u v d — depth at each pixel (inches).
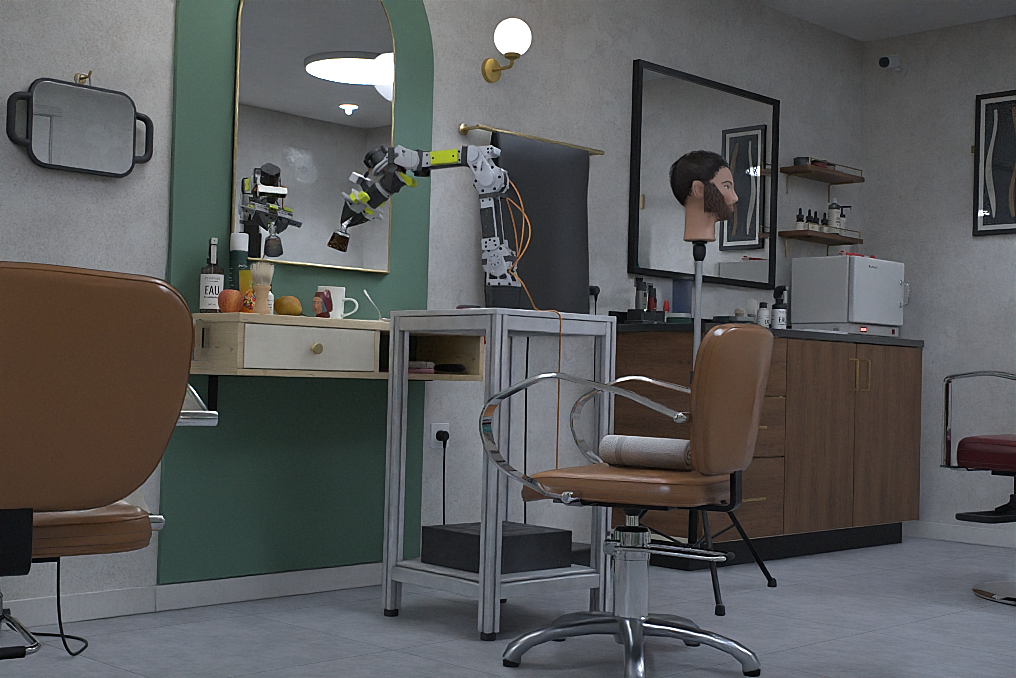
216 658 122.90
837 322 222.35
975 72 235.35
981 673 126.05
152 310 76.11
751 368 119.55
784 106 232.55
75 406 74.05
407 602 155.52
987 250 232.55
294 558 157.90
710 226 166.95
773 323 224.93
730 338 115.05
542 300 183.82
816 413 205.88
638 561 124.59
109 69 141.82
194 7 148.19
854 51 248.88
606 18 198.89
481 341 163.36
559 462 191.83
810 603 163.13
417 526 171.57
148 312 75.96
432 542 144.95
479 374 163.14
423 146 172.14
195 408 81.46
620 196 201.32
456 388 177.44
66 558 138.52
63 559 138.29
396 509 146.14
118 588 142.69
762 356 121.96
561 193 186.53
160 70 146.09
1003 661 132.00
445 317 140.47
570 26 193.25
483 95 180.86
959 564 204.12
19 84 134.89
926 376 239.54
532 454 187.85
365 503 165.49
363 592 161.81
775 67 230.52
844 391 211.65
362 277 165.05
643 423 193.11
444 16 175.76
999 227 230.81
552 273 185.34
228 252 151.31
